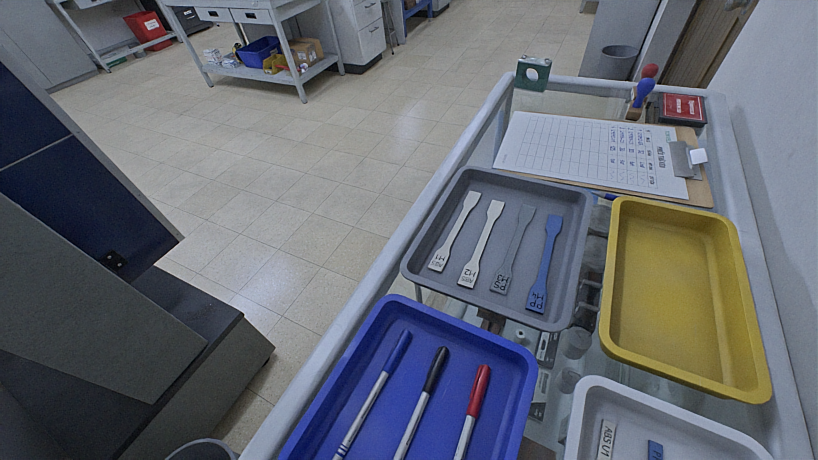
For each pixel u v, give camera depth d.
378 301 0.383
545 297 0.390
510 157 0.588
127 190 0.877
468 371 0.344
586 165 0.553
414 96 2.784
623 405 0.304
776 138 0.510
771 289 0.373
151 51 4.428
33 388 0.960
